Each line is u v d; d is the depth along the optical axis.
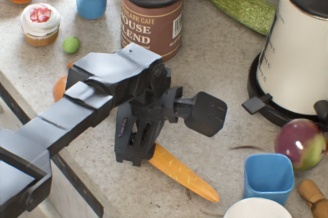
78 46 1.320
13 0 1.384
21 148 0.809
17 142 0.816
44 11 1.318
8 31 1.359
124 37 1.301
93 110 0.899
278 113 1.244
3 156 0.803
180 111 1.074
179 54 1.338
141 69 0.974
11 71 1.301
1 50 1.330
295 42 1.144
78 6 1.364
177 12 1.254
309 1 1.105
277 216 1.035
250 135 1.235
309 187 1.141
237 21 1.394
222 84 1.299
